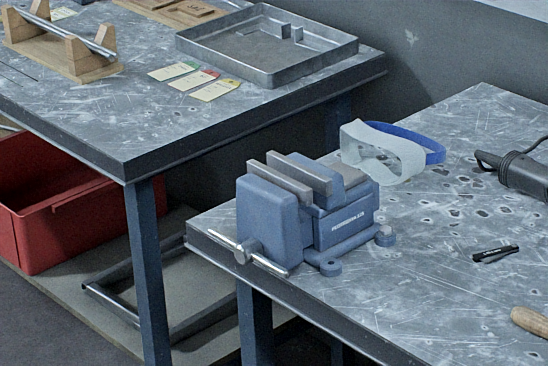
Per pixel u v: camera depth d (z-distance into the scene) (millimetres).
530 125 2110
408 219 1855
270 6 2598
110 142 2148
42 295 3274
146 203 2216
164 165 2146
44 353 3048
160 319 2342
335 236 1753
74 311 2681
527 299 1658
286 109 2305
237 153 3026
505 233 1808
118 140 2153
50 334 3117
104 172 2137
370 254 1774
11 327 3152
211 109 2247
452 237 1805
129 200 2217
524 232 1808
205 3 2668
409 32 2412
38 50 2499
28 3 2776
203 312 2576
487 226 1827
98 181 3173
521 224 1828
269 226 1677
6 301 3257
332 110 2488
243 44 2499
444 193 1919
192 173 3221
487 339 1584
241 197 1706
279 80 2309
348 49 2408
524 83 2232
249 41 2511
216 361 2496
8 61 2487
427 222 1845
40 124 2267
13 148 3089
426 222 1845
